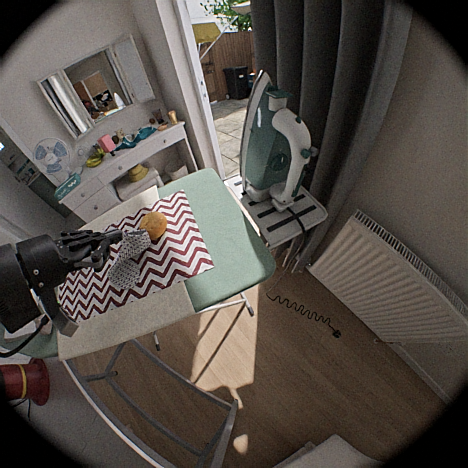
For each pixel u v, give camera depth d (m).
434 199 0.264
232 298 1.091
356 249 0.537
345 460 0.216
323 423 0.519
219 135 2.485
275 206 0.379
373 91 0.183
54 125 0.811
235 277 0.286
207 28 1.199
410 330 0.423
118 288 0.296
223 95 3.768
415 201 0.319
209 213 0.379
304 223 0.362
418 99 0.182
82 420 0.203
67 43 0.481
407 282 0.380
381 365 0.634
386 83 0.166
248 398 0.700
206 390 0.752
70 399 0.238
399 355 0.618
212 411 0.666
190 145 1.547
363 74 0.230
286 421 0.576
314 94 0.297
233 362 0.846
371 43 0.168
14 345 0.204
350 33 0.139
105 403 0.663
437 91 0.136
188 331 0.991
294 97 0.357
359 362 0.692
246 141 0.314
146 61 0.961
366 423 0.436
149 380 0.796
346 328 0.840
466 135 0.129
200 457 0.398
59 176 1.075
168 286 0.290
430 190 0.265
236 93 3.473
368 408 0.495
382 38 0.109
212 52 2.749
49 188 1.598
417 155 0.257
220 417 0.639
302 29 0.215
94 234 0.225
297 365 0.777
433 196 0.264
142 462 0.152
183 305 0.268
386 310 0.529
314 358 0.781
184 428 0.595
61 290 0.306
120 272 0.314
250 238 0.327
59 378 0.275
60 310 0.157
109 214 0.438
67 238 0.179
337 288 0.803
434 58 0.099
